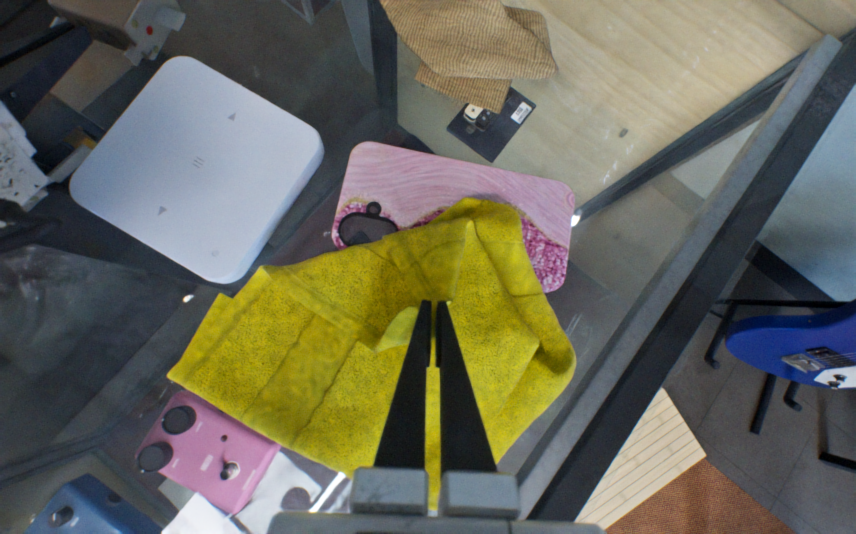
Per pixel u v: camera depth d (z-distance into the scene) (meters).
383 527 0.095
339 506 0.948
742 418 1.221
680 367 1.233
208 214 0.234
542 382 0.230
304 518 0.095
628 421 0.261
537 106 0.694
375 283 0.227
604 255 1.276
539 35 0.289
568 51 0.562
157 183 0.235
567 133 0.699
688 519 1.155
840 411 1.250
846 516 1.196
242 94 0.248
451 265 0.208
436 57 0.271
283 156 0.243
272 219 0.238
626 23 0.476
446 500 0.112
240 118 0.245
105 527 0.404
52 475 0.813
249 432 0.429
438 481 0.221
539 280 0.253
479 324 0.225
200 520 0.857
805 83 0.323
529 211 0.260
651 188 1.330
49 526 0.388
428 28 0.276
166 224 0.231
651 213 1.314
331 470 0.957
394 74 0.899
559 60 0.584
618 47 0.507
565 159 0.761
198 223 0.233
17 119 0.198
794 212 1.060
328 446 0.228
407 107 1.020
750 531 1.163
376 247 0.226
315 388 0.234
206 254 0.230
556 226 0.260
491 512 0.110
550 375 0.229
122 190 0.232
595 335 1.230
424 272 0.208
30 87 0.203
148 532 0.419
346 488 0.953
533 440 1.162
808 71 0.325
